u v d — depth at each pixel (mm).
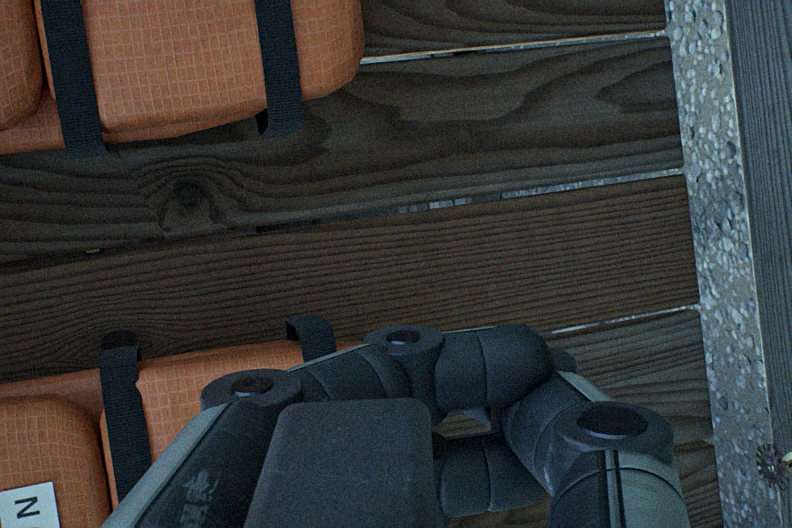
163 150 654
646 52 757
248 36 533
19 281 630
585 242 747
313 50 544
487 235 723
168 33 521
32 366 634
